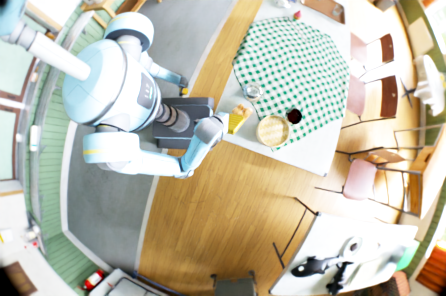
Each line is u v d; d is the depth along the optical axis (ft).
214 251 5.065
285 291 2.624
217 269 5.000
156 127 4.588
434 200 2.763
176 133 4.564
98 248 5.083
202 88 5.457
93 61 1.141
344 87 2.899
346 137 5.247
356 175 3.722
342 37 3.011
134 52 1.593
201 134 1.682
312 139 2.868
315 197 5.131
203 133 1.672
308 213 5.096
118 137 1.359
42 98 2.921
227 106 2.936
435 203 2.619
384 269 2.482
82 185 5.310
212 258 5.043
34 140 2.704
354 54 3.962
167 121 3.379
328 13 3.054
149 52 5.616
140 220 5.184
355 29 5.573
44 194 3.716
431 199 1.854
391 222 4.867
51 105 3.737
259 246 5.049
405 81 5.350
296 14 2.911
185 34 5.632
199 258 5.049
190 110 4.600
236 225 5.128
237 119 2.483
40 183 3.506
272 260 4.988
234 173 5.252
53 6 1.800
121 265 5.019
